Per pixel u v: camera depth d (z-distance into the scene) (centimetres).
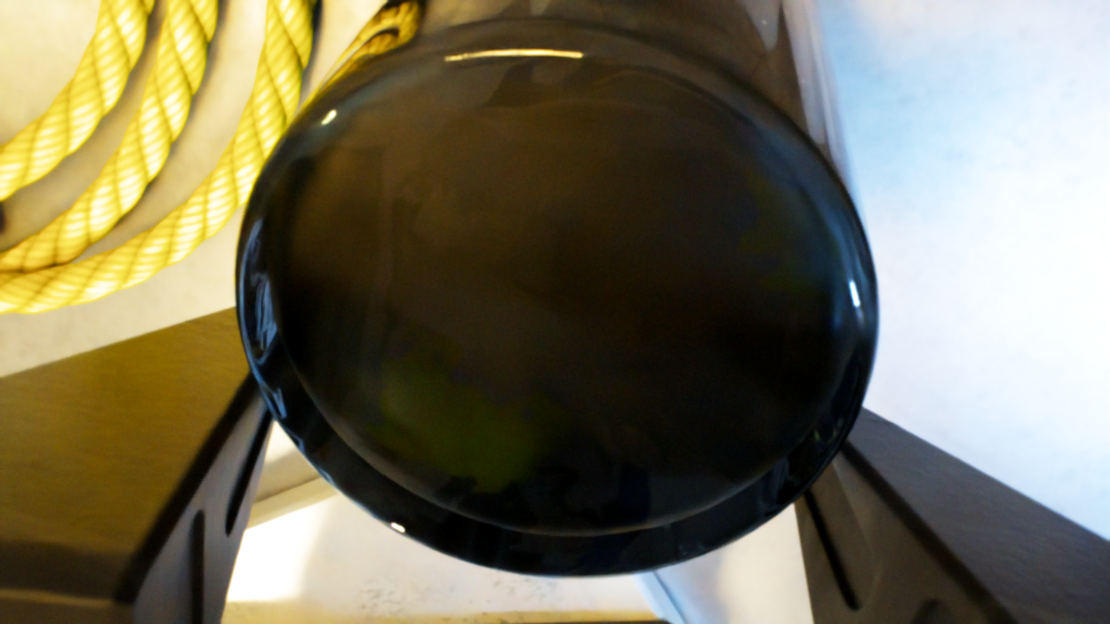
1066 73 18.3
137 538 5.9
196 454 7.1
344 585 25.5
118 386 8.0
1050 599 7.4
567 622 25.2
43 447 6.8
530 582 24.7
